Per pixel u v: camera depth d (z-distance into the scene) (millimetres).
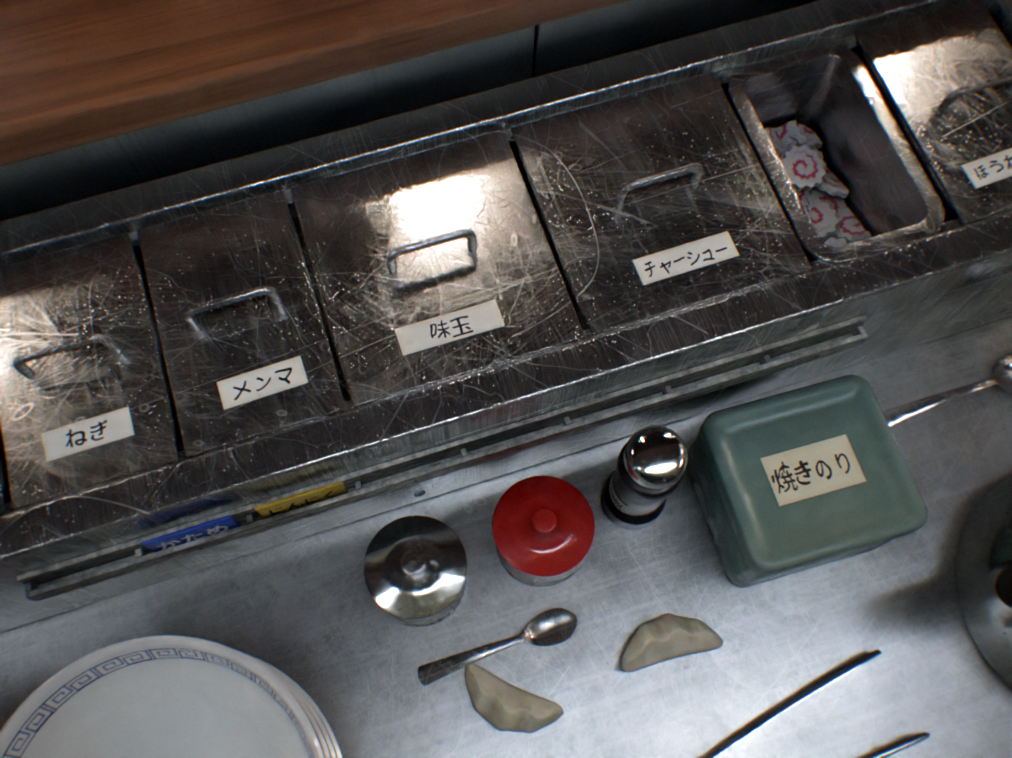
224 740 606
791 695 698
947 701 696
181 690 597
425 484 711
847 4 715
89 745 590
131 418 610
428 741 688
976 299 721
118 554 620
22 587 633
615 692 699
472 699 685
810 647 710
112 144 642
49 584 626
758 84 716
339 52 602
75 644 714
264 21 606
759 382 743
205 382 618
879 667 704
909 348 794
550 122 688
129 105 588
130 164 666
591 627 716
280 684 553
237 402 613
